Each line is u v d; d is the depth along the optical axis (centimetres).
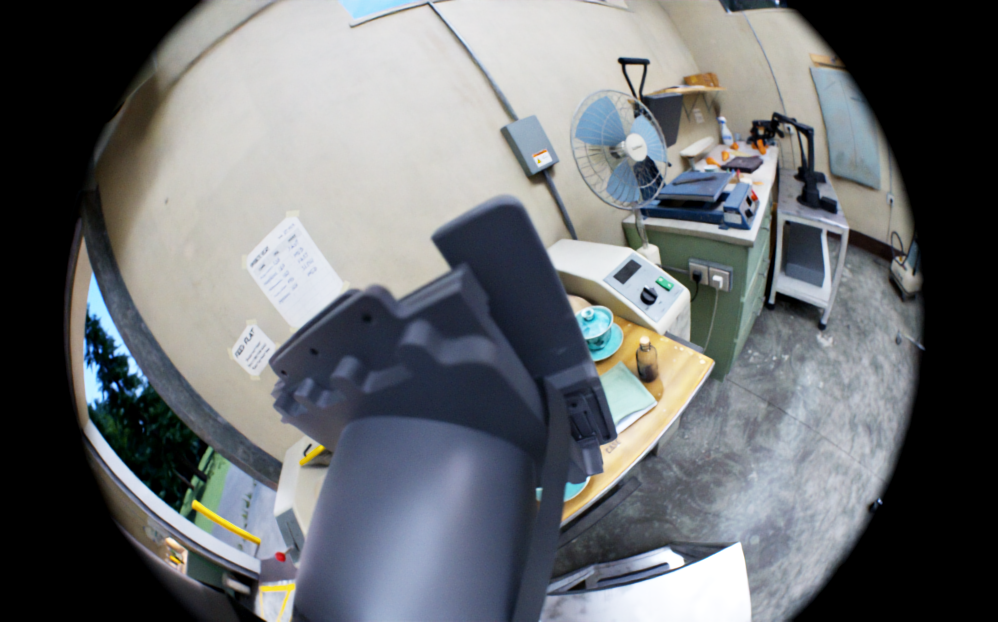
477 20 47.8
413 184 66.4
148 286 28.8
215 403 54.0
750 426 68.2
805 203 48.6
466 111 63.3
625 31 65.0
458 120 63.7
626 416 36.3
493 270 5.4
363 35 37.9
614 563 54.5
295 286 61.0
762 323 95.9
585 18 57.0
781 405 60.8
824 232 62.3
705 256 71.6
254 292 55.0
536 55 61.4
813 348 58.7
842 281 50.4
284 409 5.4
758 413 68.8
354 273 68.1
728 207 54.4
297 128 44.8
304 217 56.2
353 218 62.7
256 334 58.4
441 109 60.3
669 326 46.8
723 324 79.0
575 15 55.2
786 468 39.8
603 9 55.3
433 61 51.8
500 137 70.7
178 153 22.4
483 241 5.0
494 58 57.7
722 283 66.7
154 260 28.8
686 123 104.0
